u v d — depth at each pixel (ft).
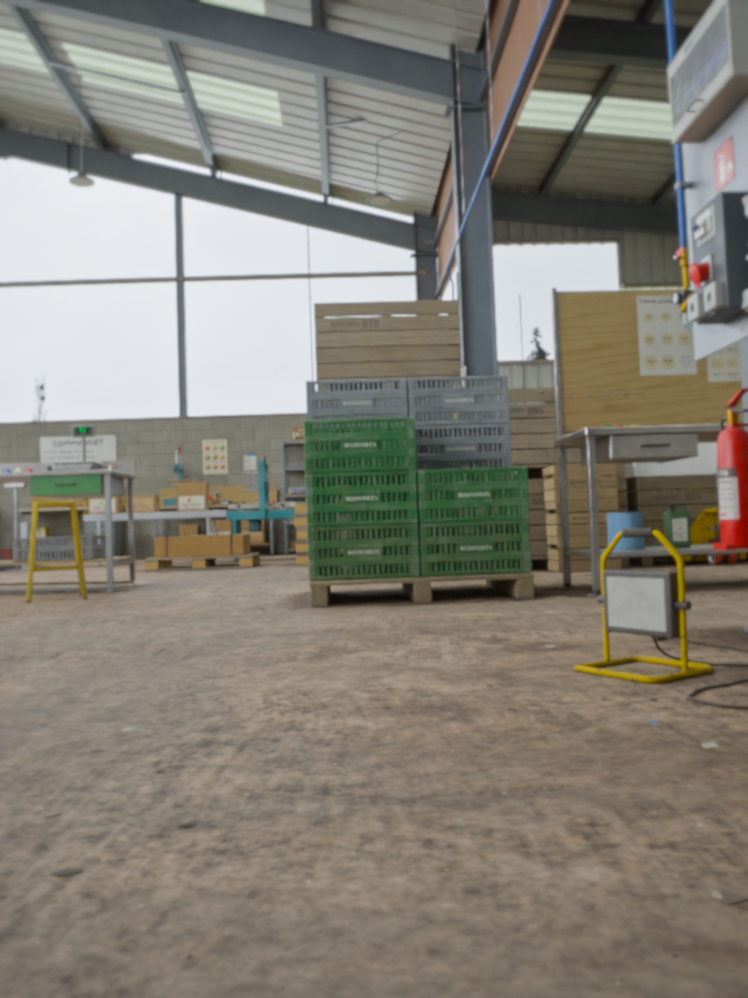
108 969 2.571
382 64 31.750
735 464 9.059
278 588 19.481
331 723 5.802
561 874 3.171
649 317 17.075
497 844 3.498
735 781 4.191
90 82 41.410
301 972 2.526
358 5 30.646
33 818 4.002
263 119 41.430
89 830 3.819
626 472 48.610
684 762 4.558
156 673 8.129
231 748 5.216
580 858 3.315
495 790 4.214
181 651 9.598
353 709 6.228
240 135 43.783
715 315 9.474
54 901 3.071
